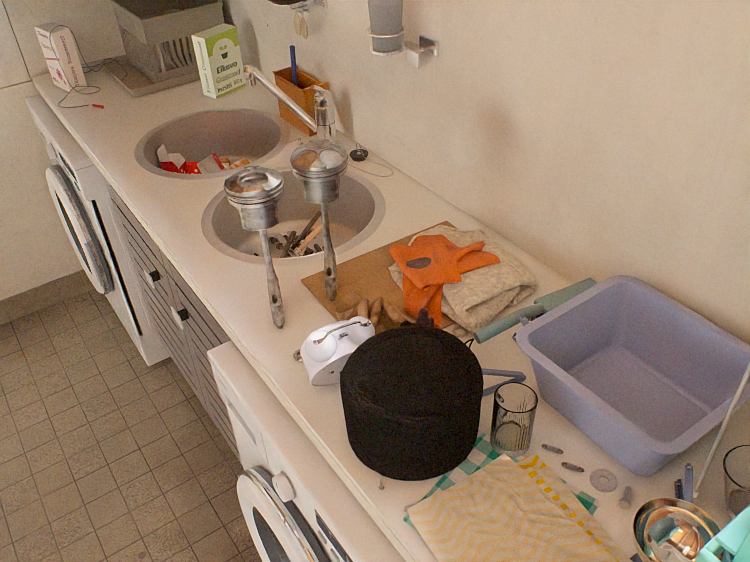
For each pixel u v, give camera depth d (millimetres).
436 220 1492
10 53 2212
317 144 1144
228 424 1822
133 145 1842
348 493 1022
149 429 2216
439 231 1436
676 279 1094
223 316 1270
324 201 1132
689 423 1024
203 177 1684
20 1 2154
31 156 2414
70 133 2047
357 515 992
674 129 989
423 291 1246
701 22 891
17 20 2176
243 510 1412
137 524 1943
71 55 2105
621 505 918
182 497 2009
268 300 1301
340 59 1704
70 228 2452
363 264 1370
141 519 1956
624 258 1171
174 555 1864
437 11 1324
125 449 2156
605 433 956
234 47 2044
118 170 1735
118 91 2146
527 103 1219
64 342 2565
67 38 2075
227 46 2022
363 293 1298
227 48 2025
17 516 1979
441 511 921
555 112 1171
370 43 1563
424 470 952
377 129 1688
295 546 1134
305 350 1060
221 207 1600
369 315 1204
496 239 1426
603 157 1122
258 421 1140
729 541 591
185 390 2346
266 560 1465
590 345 1127
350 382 964
